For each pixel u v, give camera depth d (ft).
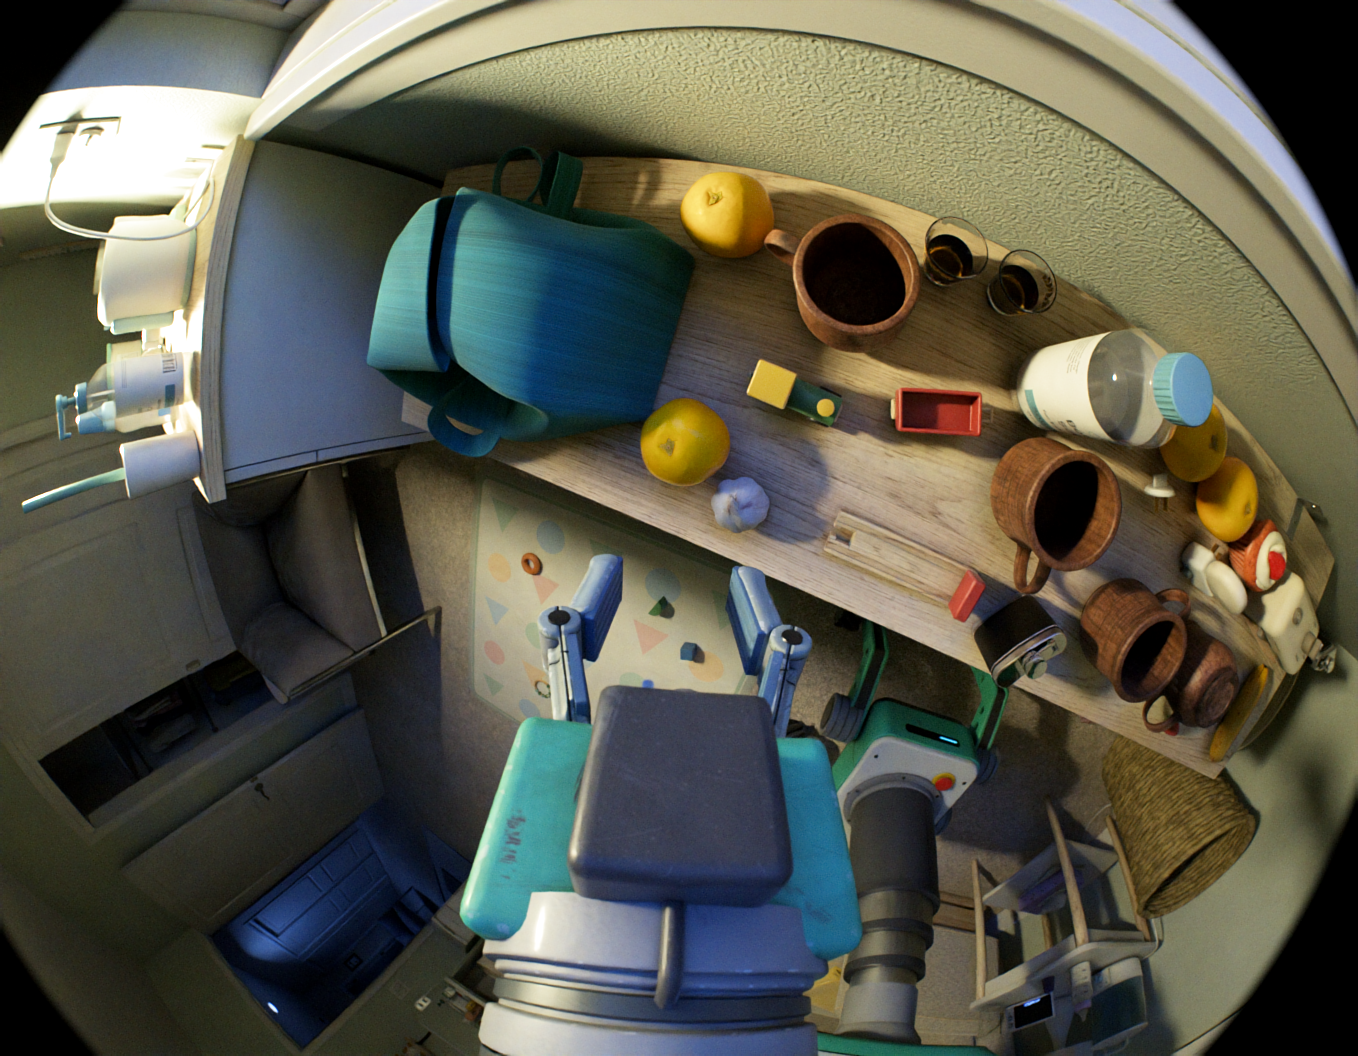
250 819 5.195
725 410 1.263
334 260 1.368
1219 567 0.518
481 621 5.084
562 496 4.049
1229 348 0.357
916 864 1.554
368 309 1.663
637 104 0.814
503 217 0.873
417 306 1.020
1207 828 0.848
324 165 1.052
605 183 1.160
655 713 0.231
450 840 8.584
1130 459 0.762
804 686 3.633
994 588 1.066
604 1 0.375
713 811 0.180
